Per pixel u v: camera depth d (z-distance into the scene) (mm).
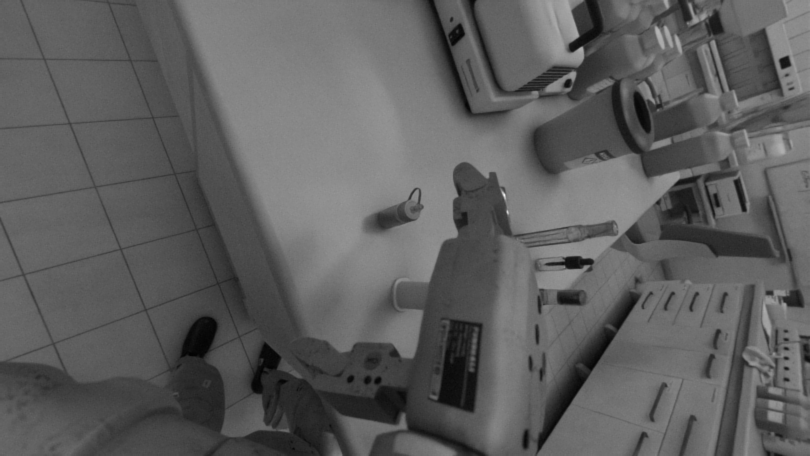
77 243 826
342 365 137
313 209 318
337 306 317
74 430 84
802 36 2362
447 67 482
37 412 85
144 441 93
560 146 558
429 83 452
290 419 591
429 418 90
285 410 650
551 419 1908
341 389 127
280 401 695
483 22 425
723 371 1618
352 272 332
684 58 2422
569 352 2146
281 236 295
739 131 813
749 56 2495
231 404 969
